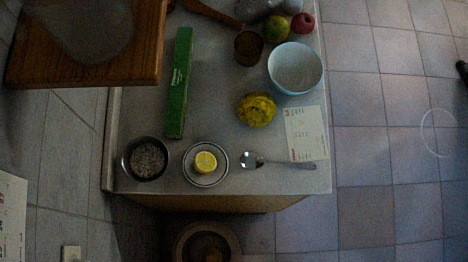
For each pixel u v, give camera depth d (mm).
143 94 1004
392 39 2085
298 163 949
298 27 1017
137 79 436
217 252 1519
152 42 447
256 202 1220
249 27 1070
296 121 991
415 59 2052
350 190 1823
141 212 1337
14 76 431
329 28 2088
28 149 515
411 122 1935
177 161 954
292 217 1781
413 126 1929
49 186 588
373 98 1969
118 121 975
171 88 959
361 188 1827
